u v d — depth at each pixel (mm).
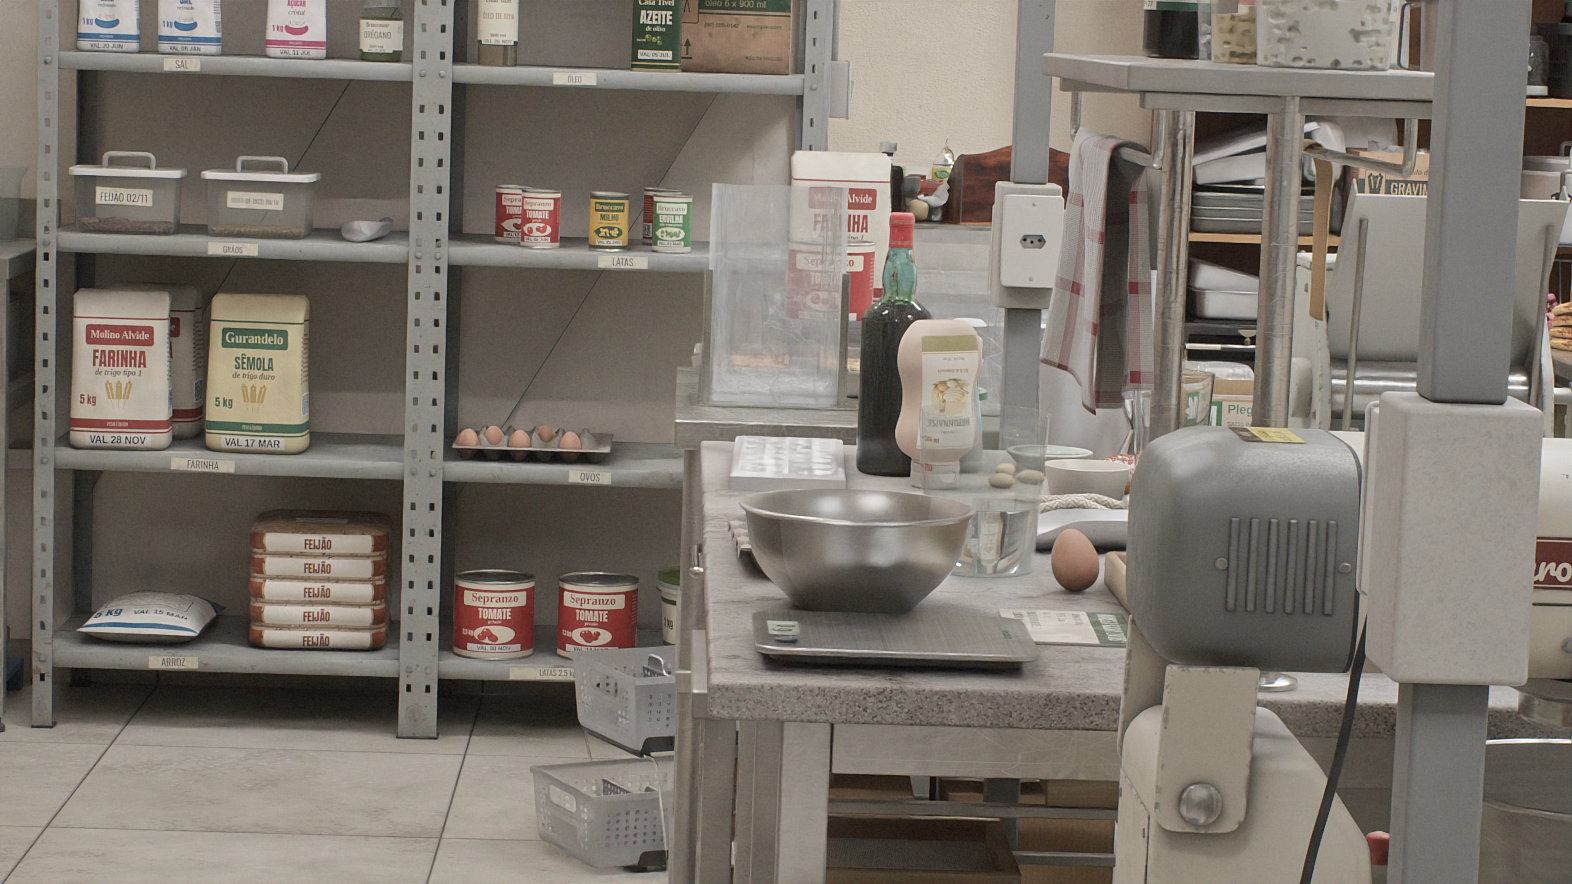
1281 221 2602
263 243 6493
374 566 6652
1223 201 9053
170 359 6754
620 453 6809
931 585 2890
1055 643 2794
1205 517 2223
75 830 5799
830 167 6286
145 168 6617
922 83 9414
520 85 6924
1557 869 2246
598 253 6516
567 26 6913
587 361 6997
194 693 6969
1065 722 2602
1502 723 2613
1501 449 1962
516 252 6510
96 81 6877
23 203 6902
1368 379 3425
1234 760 2240
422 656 6596
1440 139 1971
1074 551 3042
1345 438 2315
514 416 7007
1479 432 1961
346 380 6987
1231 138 9127
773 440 3943
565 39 6916
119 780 6177
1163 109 2591
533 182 6949
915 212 7872
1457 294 1968
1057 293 2994
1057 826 4781
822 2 6465
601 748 6591
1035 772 2640
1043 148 4480
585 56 6921
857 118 9421
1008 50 9410
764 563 2895
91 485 6977
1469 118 1956
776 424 4590
